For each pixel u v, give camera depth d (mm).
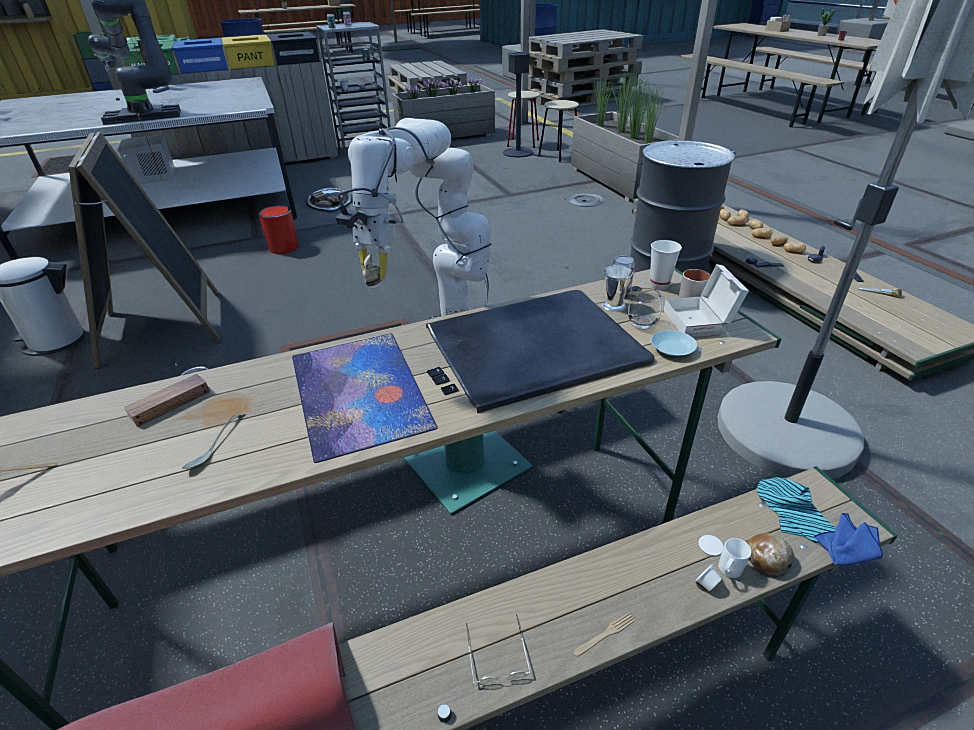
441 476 2196
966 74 1447
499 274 3560
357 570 1887
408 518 2054
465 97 5830
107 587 1765
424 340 1597
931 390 2556
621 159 4447
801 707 1519
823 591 1786
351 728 1057
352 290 3439
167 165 4431
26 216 3934
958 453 2244
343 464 1219
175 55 4698
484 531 2000
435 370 1474
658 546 1385
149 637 1719
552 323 1648
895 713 1501
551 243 3910
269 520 2062
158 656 1671
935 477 2148
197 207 4633
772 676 1584
